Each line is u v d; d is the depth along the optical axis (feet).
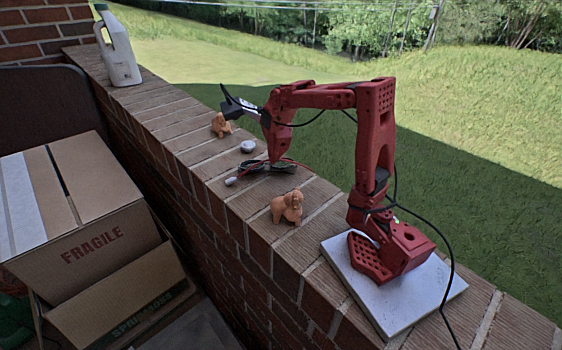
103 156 2.829
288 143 1.550
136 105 2.722
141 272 2.609
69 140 3.060
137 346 3.075
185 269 4.402
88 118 3.703
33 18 3.995
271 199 1.695
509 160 8.495
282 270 1.432
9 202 2.280
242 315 2.773
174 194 2.672
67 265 2.179
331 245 1.360
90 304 2.359
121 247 2.460
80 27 4.412
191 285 3.419
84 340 2.408
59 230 2.061
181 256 4.400
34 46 4.145
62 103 3.534
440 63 20.799
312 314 1.392
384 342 1.069
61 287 2.238
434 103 12.302
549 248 5.584
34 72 3.281
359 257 1.243
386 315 1.096
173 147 2.133
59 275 2.173
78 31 4.419
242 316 2.787
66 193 3.387
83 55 4.048
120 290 2.515
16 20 3.887
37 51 4.195
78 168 2.665
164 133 2.299
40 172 2.598
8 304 3.223
